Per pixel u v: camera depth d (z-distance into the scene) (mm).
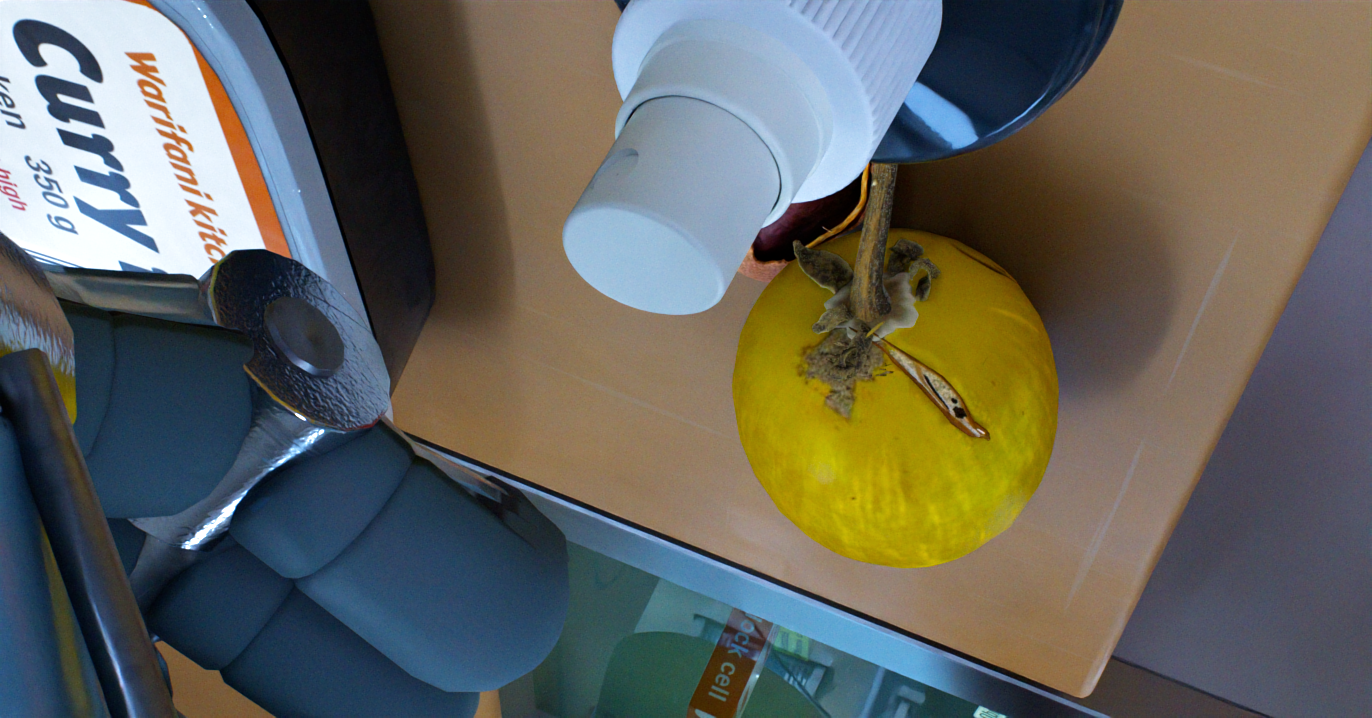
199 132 343
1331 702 487
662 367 422
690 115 146
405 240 405
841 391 307
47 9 333
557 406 456
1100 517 394
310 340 118
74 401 72
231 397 110
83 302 105
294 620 132
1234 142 298
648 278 147
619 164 146
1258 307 325
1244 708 486
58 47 342
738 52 149
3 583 58
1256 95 289
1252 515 525
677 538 483
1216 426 355
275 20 332
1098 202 322
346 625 123
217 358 109
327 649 133
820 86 152
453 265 427
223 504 117
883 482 309
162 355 105
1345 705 487
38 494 62
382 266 395
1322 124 288
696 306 148
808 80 151
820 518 322
